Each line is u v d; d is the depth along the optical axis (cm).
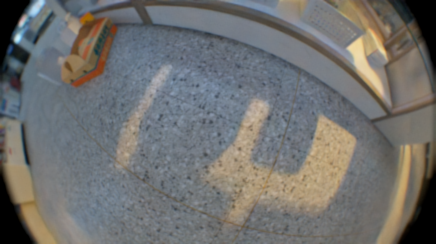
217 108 43.7
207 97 44.5
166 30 51.8
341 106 42.8
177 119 43.3
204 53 48.1
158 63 47.9
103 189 38.3
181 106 44.1
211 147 41.4
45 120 46.3
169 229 35.7
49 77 37.9
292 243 32.6
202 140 41.8
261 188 38.4
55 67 41.1
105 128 43.4
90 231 32.5
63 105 47.2
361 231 27.4
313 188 37.2
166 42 50.1
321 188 36.9
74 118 44.9
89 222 33.9
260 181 38.9
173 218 36.7
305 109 43.0
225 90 44.8
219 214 37.0
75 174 39.2
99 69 46.0
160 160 40.8
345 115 42.0
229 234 35.2
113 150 41.6
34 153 40.7
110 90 46.6
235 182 39.1
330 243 29.8
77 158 40.8
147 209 37.3
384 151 36.6
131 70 48.0
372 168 35.8
